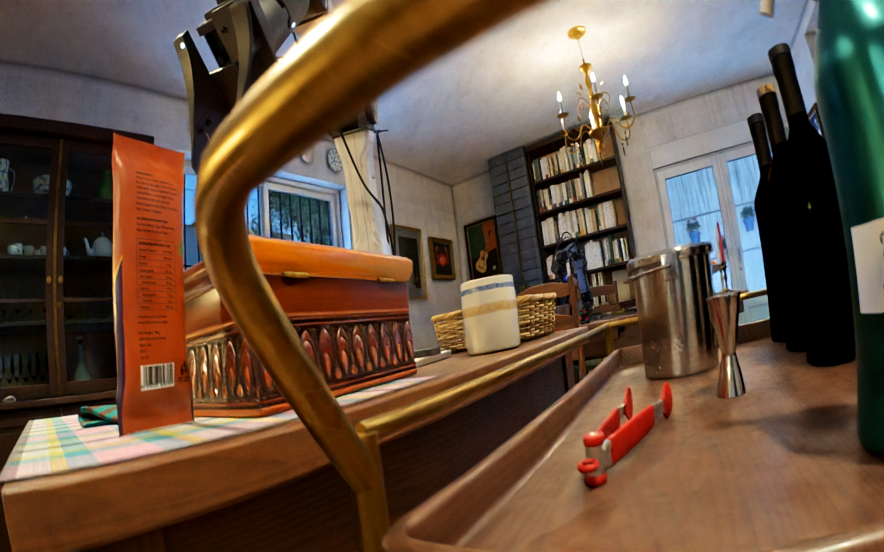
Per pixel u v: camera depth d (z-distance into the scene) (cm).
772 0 19.0
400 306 49.4
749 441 24.0
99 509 15.1
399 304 49.3
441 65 303.9
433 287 505.9
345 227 401.6
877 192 12.5
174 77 235.4
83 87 193.0
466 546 22.7
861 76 12.2
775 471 18.5
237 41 32.1
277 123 8.0
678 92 372.5
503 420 62.5
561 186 454.8
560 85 352.6
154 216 28.6
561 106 266.7
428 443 46.2
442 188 555.7
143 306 27.1
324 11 49.7
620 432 28.5
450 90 341.0
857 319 15.4
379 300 45.8
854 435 16.7
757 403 30.7
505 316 67.8
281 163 9.1
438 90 338.2
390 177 463.2
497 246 529.9
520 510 26.0
